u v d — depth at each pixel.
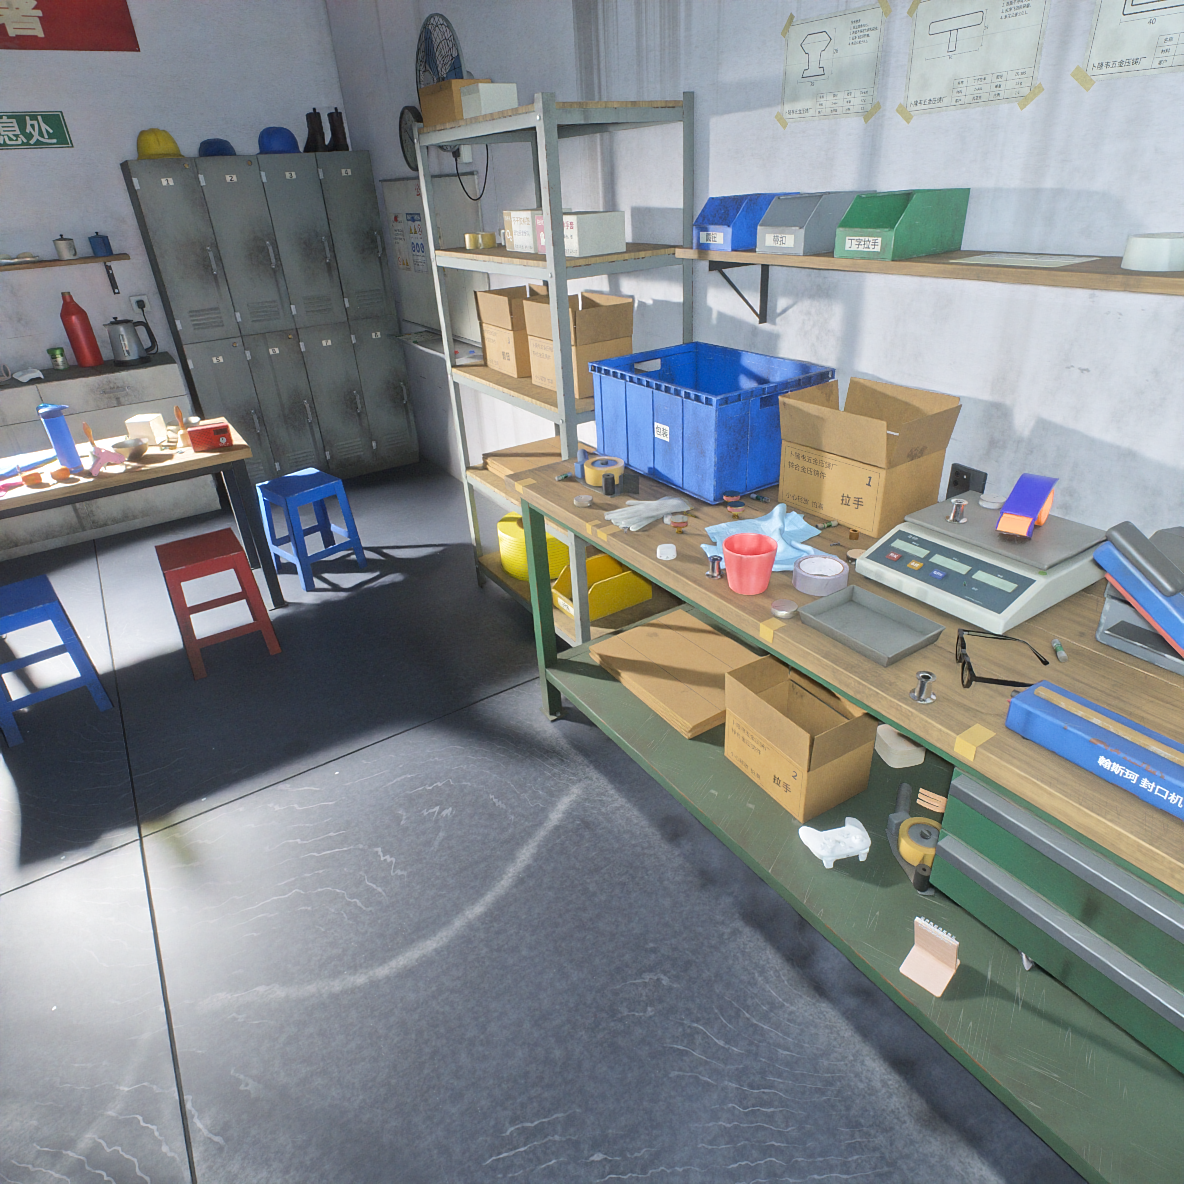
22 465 2.939
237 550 2.856
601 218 2.228
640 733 2.180
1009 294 1.614
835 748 1.781
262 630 2.990
